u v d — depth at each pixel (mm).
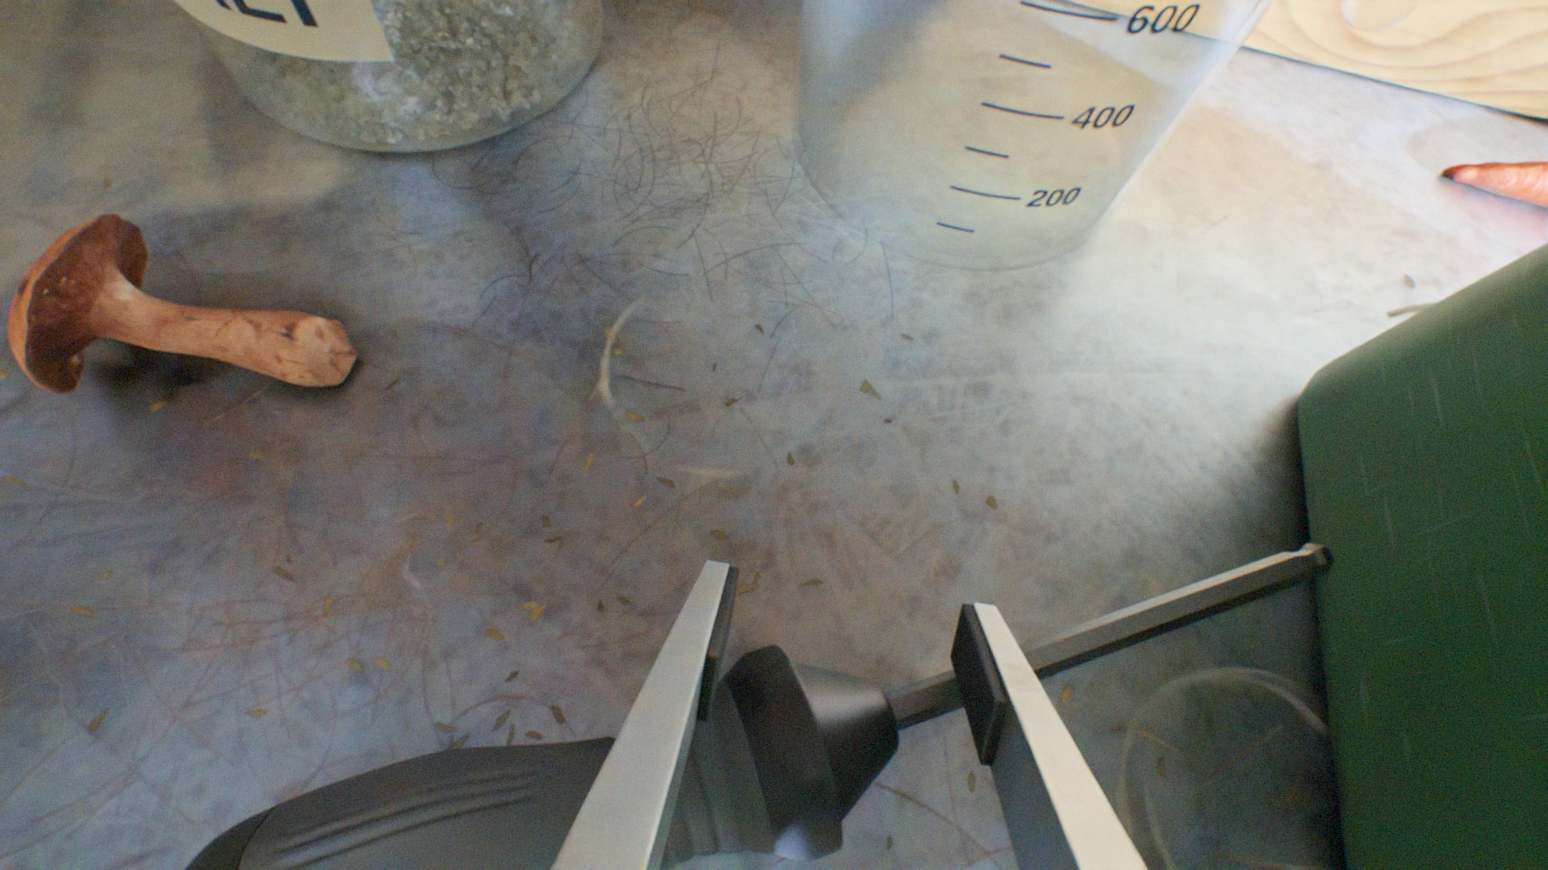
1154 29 149
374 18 181
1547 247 153
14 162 207
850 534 182
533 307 202
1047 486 192
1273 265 232
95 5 235
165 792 147
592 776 129
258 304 195
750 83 246
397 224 209
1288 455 203
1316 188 249
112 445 175
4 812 144
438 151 222
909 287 216
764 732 130
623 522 178
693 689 112
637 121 234
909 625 174
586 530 177
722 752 131
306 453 179
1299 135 259
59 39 227
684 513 181
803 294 211
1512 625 137
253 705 155
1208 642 178
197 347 173
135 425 178
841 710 137
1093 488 193
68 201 203
